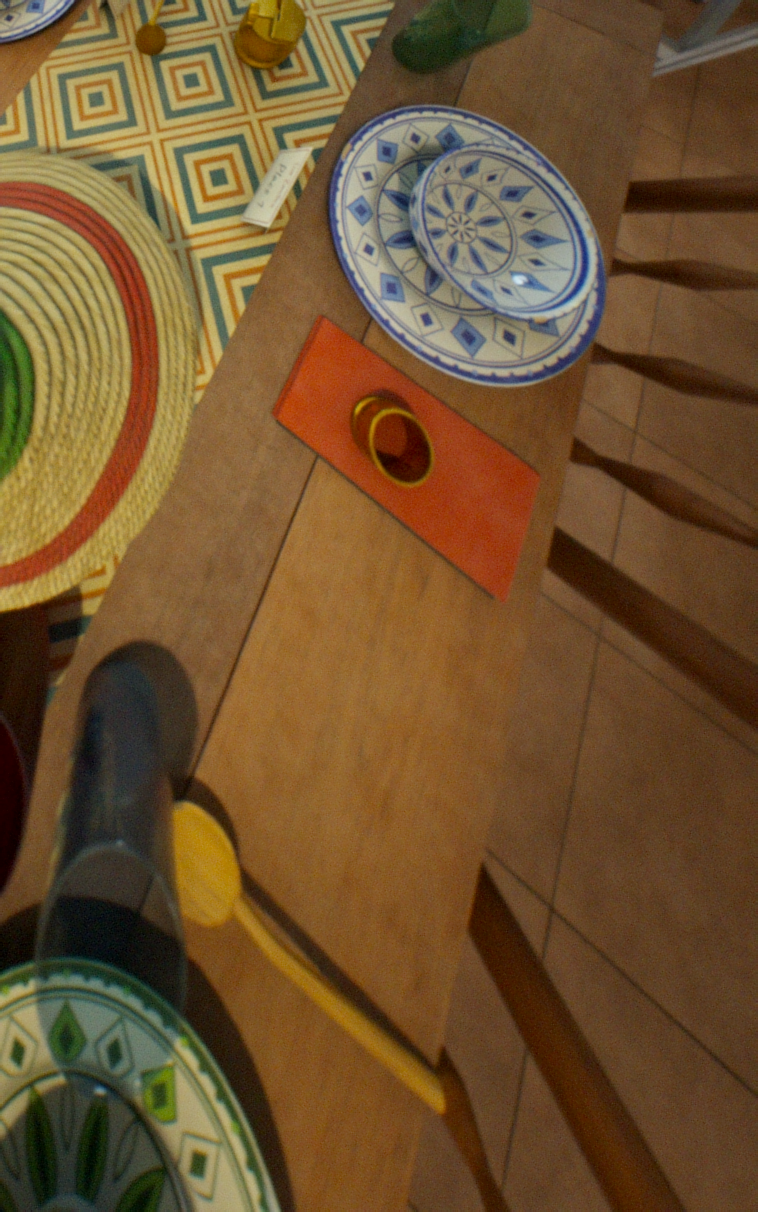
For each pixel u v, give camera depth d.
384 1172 0.209
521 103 0.414
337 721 0.265
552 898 0.676
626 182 0.383
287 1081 0.219
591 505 0.853
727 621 0.786
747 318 0.969
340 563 0.293
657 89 1.181
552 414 0.321
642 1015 0.633
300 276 0.362
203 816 0.244
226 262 0.366
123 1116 0.212
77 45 0.451
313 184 0.391
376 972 0.230
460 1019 0.636
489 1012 0.638
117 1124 0.211
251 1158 0.200
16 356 0.175
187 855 0.245
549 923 0.667
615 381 0.930
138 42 0.436
